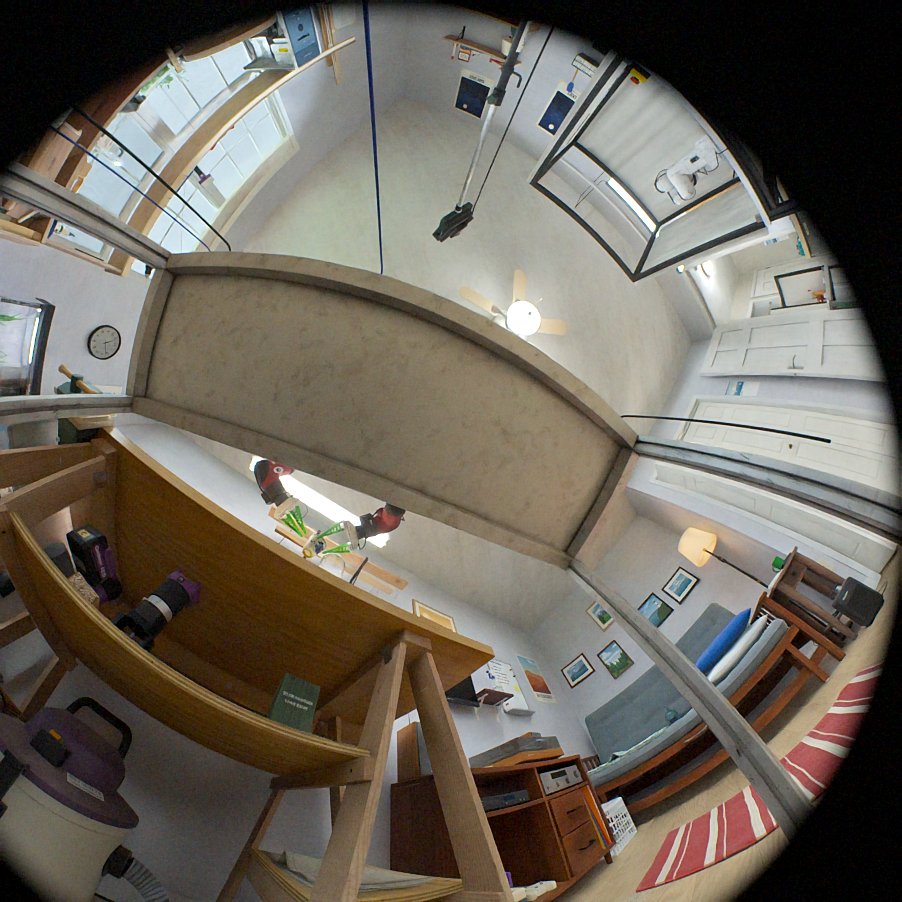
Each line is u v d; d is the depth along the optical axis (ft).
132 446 1.289
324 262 0.848
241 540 1.505
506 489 1.450
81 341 1.935
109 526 1.406
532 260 4.057
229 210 2.540
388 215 3.726
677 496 4.231
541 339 5.041
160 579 1.700
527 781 1.772
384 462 1.397
